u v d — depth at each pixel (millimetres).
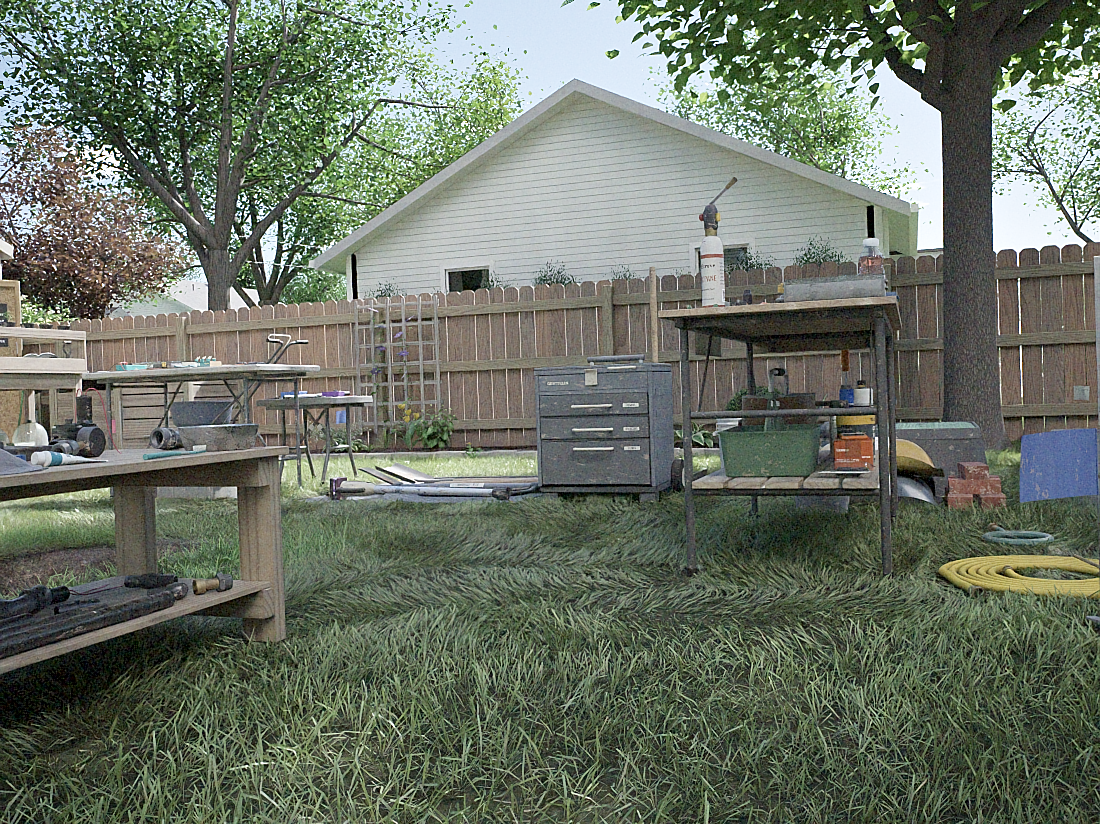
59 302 17411
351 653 1928
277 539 2194
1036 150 31558
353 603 2513
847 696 1528
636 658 1902
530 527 3690
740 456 2807
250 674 1930
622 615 2232
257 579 2191
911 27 6421
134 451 2224
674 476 4800
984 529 3433
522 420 8911
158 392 9203
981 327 6856
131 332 10415
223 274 28067
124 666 1942
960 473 4121
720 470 3073
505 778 1361
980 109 6833
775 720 1462
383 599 2585
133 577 2128
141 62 26396
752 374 3730
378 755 1466
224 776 1405
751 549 3032
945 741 1440
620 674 1837
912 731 1486
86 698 1767
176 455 1926
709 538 3454
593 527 3772
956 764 1311
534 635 2050
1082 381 7391
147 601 1870
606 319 8563
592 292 8695
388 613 2433
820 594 2365
